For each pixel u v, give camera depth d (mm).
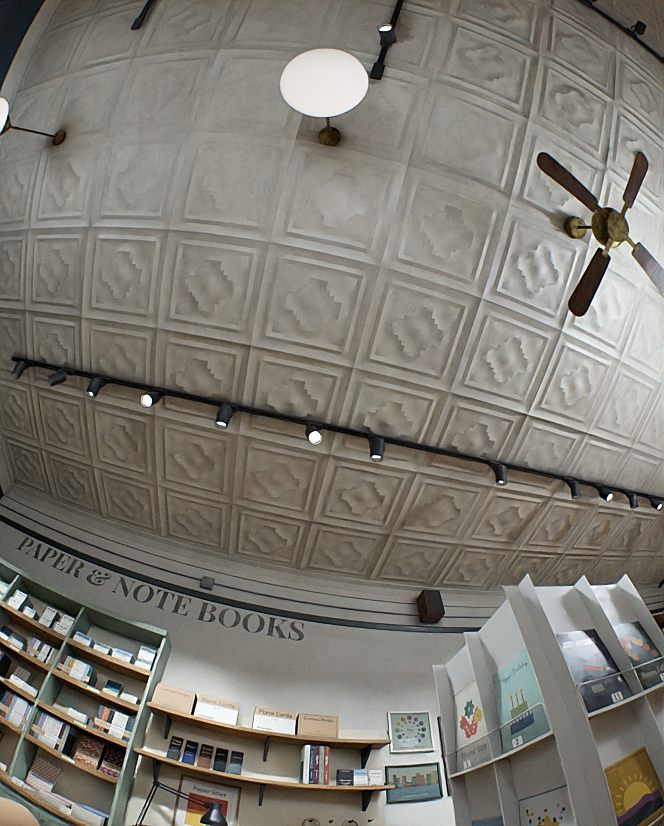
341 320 1969
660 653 333
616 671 314
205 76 1241
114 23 860
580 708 262
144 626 1868
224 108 1366
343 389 2159
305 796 1299
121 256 1751
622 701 256
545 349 2006
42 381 2114
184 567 2713
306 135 1472
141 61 1109
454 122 1397
